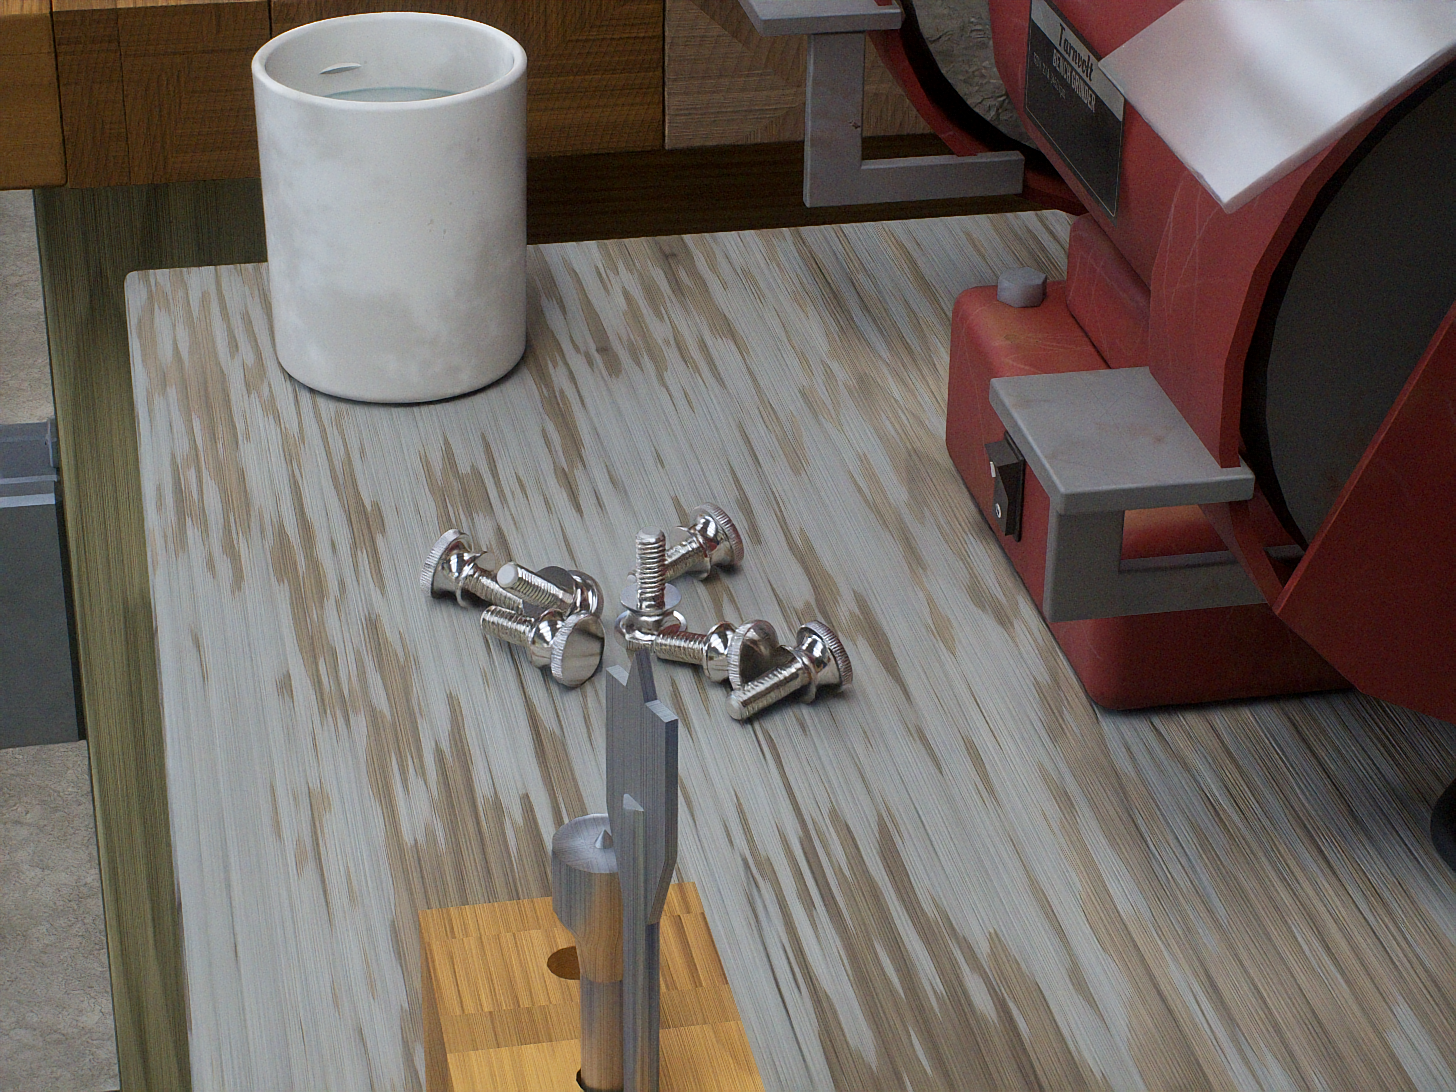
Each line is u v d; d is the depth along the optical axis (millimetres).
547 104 1106
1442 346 633
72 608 1254
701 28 1104
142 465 898
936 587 839
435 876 717
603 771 757
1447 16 611
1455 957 695
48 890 2130
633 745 505
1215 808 746
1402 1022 674
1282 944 699
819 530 866
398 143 887
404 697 786
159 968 1328
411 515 871
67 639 1257
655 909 515
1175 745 771
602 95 1108
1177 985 685
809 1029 669
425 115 885
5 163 1077
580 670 790
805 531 865
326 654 804
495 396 938
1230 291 629
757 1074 584
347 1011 673
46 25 1057
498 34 935
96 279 1178
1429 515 651
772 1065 658
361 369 922
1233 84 697
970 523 871
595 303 998
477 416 926
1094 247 831
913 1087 652
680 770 758
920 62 950
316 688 789
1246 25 703
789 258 1031
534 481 890
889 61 910
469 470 895
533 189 1297
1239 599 708
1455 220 638
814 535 864
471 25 943
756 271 1022
